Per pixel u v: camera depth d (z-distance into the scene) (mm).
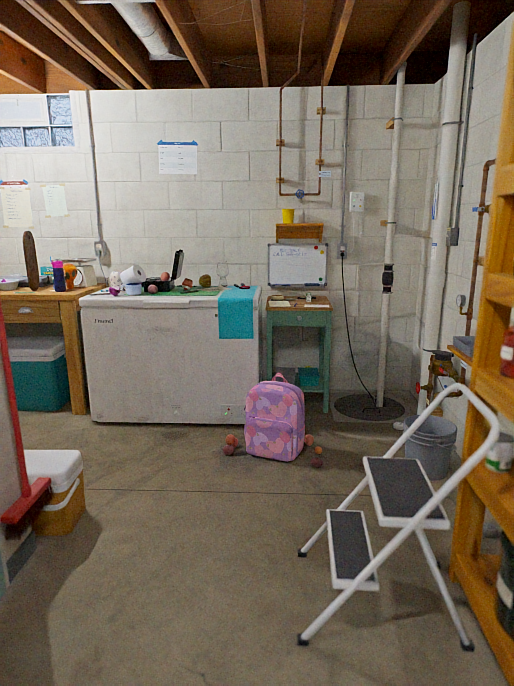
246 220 3446
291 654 1454
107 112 3308
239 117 3272
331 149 3297
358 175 3329
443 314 2937
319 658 1441
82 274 3325
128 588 1719
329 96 3212
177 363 2956
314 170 3336
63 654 1460
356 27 2826
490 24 2588
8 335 3765
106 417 3075
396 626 1553
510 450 1484
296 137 3287
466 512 1662
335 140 3280
